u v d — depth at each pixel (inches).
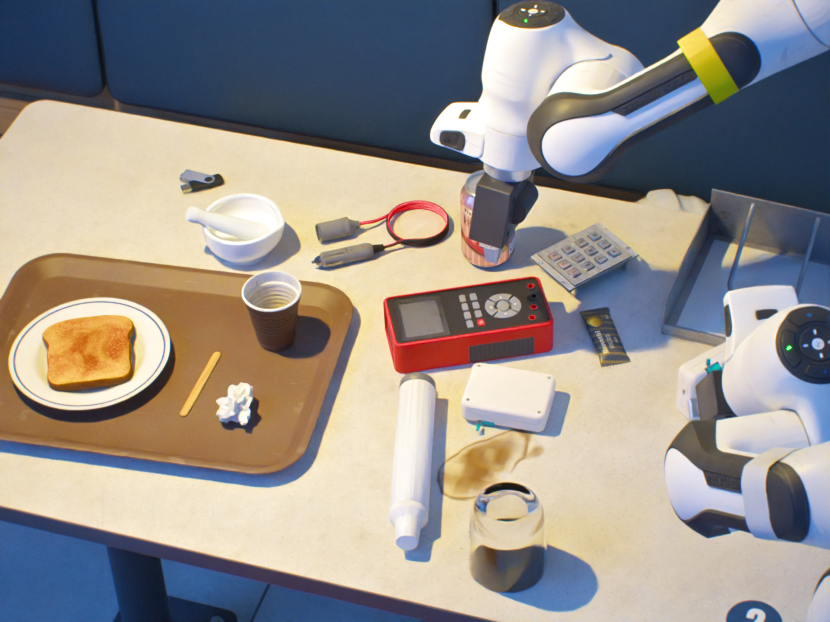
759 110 112.88
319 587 85.24
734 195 97.89
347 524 87.19
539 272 98.63
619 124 81.41
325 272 99.20
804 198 115.41
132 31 123.43
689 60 79.42
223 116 125.42
